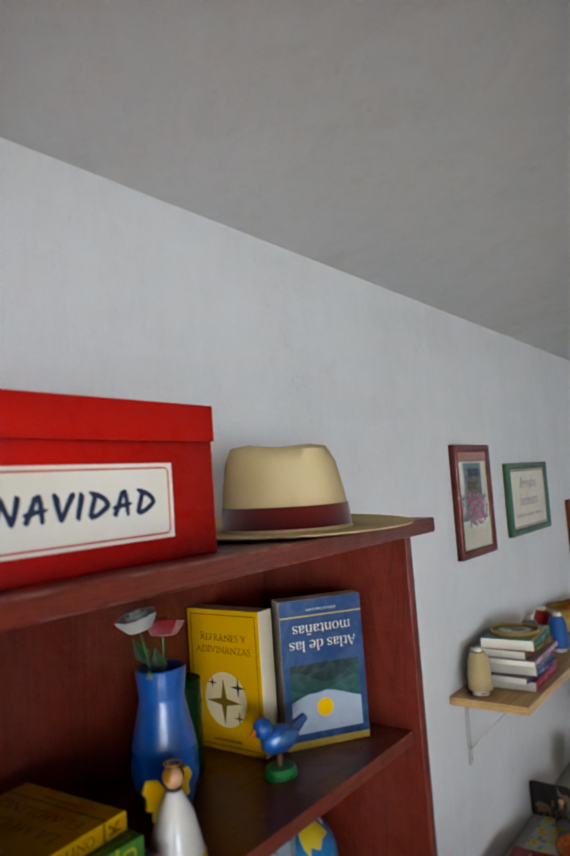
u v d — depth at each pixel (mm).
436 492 1786
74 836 602
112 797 827
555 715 2365
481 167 1045
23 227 875
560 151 1010
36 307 878
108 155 928
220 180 1027
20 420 519
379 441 1569
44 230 900
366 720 966
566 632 2038
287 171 1013
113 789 850
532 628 1857
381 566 1016
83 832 608
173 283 1084
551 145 989
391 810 995
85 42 695
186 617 1002
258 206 1132
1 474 503
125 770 887
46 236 902
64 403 554
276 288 1309
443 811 1623
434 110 871
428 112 875
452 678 1741
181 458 663
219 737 956
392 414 1636
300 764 886
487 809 1826
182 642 991
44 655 812
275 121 871
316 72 773
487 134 943
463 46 744
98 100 798
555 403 2801
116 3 643
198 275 1134
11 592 483
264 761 903
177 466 657
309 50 733
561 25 720
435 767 1615
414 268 1532
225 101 818
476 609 1913
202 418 691
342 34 710
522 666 1726
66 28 672
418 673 981
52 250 907
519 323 2195
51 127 849
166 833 661
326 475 845
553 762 2295
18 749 774
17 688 781
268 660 932
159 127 866
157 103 812
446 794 1645
